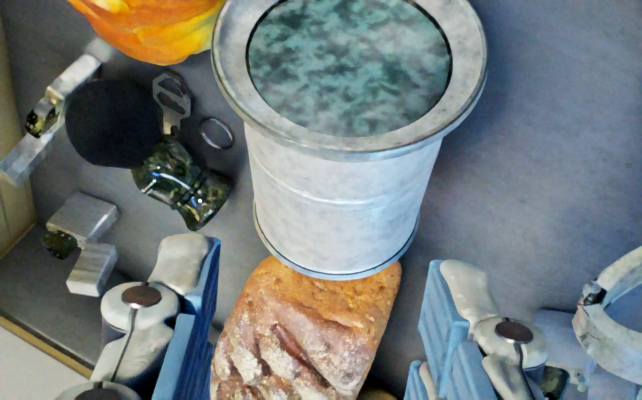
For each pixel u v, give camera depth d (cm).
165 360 15.1
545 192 41.9
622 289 32.6
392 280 49.3
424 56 34.4
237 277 62.7
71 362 68.2
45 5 50.7
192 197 51.4
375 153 30.8
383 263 41.6
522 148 40.6
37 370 67.1
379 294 47.9
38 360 67.5
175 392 14.3
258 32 34.8
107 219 63.2
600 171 39.3
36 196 69.2
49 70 55.4
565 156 39.7
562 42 35.5
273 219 39.3
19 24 53.4
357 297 47.1
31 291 69.1
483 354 16.9
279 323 46.1
